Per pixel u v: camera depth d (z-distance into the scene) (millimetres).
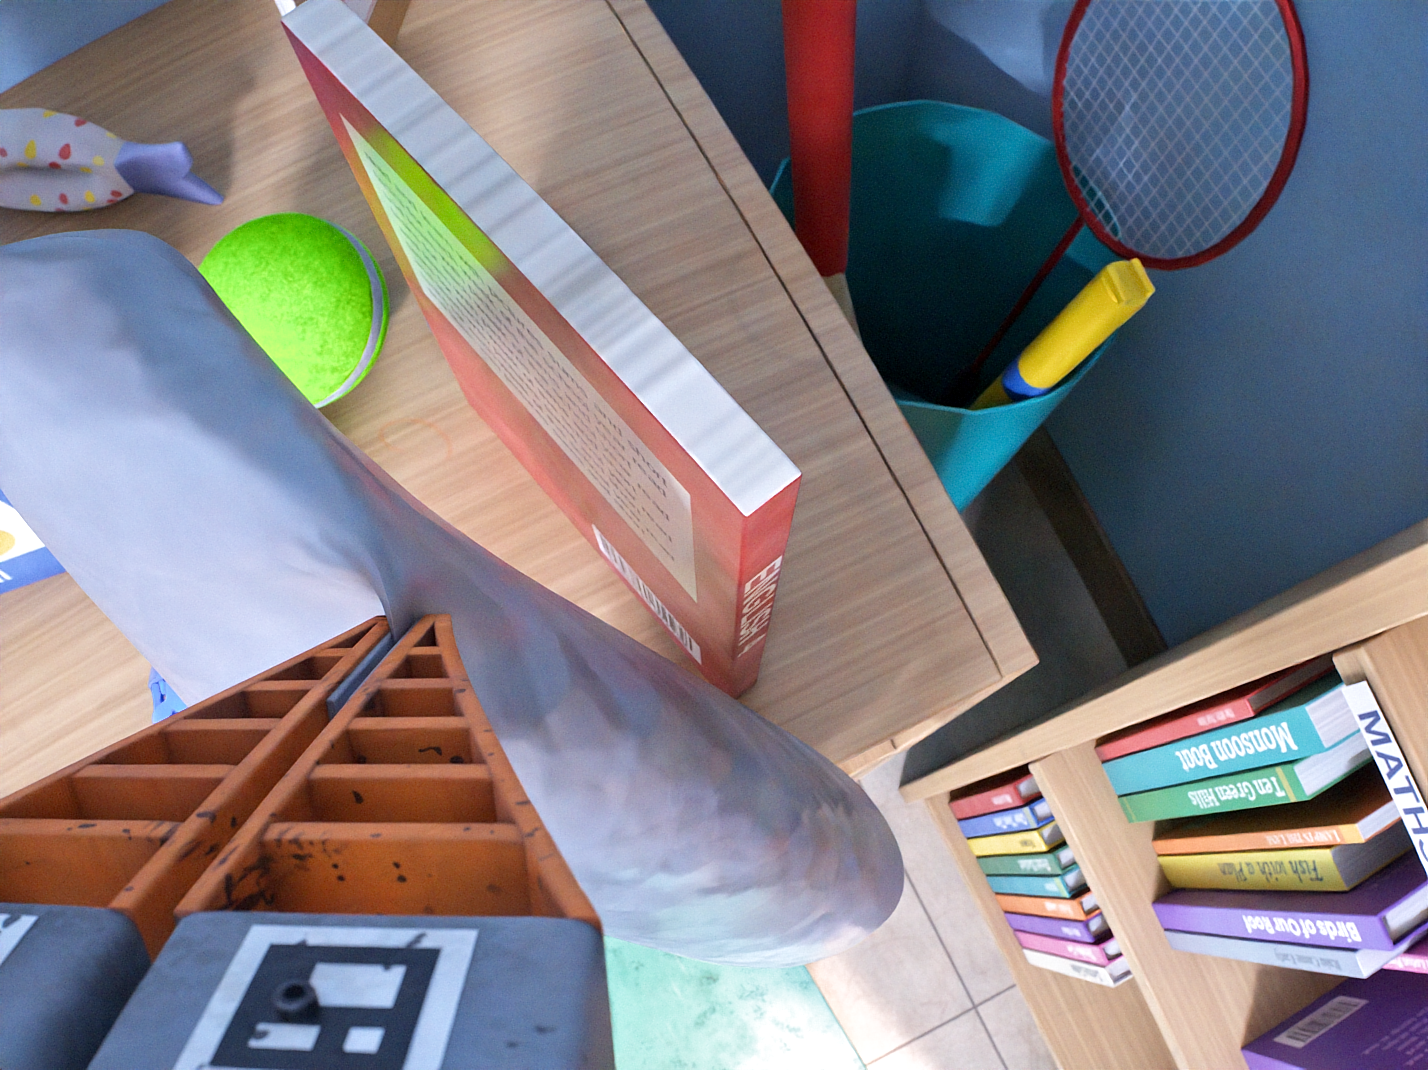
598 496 335
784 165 669
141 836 90
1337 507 664
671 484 237
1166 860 604
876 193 781
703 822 243
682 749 231
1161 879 615
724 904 285
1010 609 454
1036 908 829
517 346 268
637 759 214
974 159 736
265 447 146
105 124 458
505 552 443
